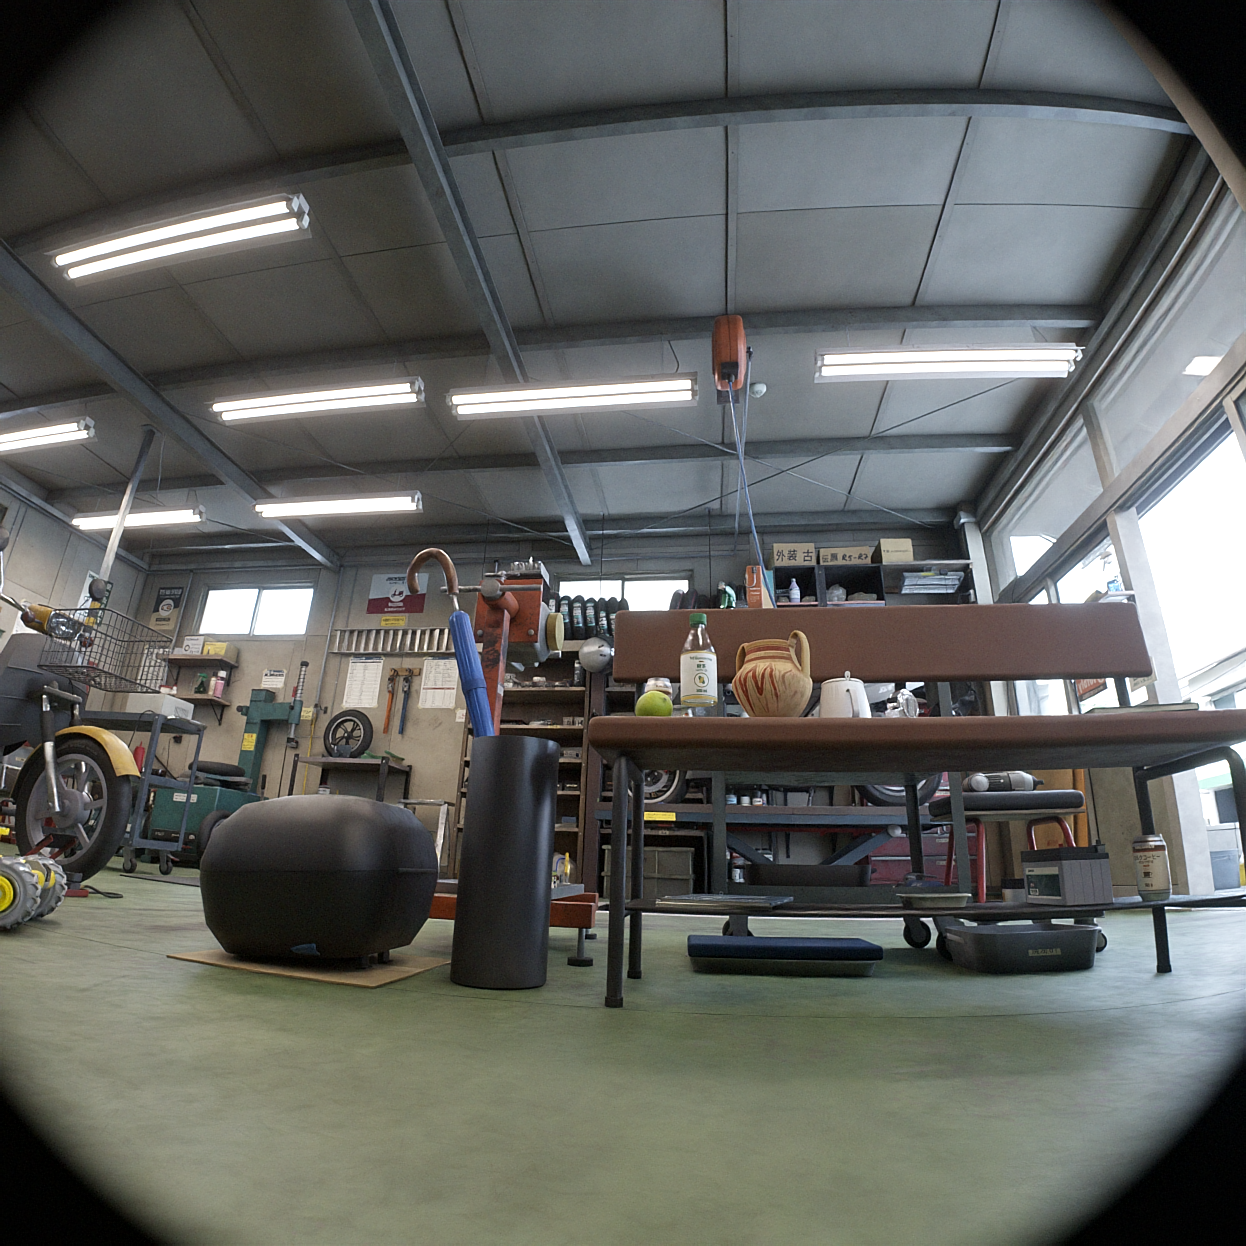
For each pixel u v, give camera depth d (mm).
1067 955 1264
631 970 1259
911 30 2001
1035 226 2678
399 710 5334
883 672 1376
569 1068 666
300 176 2512
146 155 2467
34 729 2211
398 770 5075
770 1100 576
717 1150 463
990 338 3329
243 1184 350
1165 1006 832
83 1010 662
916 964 1451
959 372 3125
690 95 2292
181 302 3262
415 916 1258
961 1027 835
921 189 2579
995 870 4313
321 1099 518
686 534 5519
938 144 2386
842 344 3453
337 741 5127
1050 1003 949
